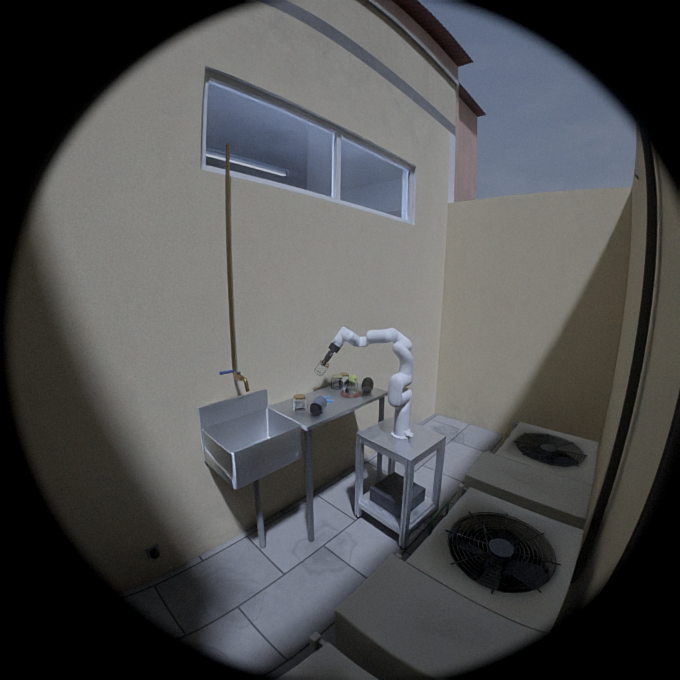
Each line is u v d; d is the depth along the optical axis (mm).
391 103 2410
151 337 1365
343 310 2316
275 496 2050
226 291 1617
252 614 1328
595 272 2518
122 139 1135
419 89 2684
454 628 635
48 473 1064
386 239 2598
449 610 686
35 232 955
